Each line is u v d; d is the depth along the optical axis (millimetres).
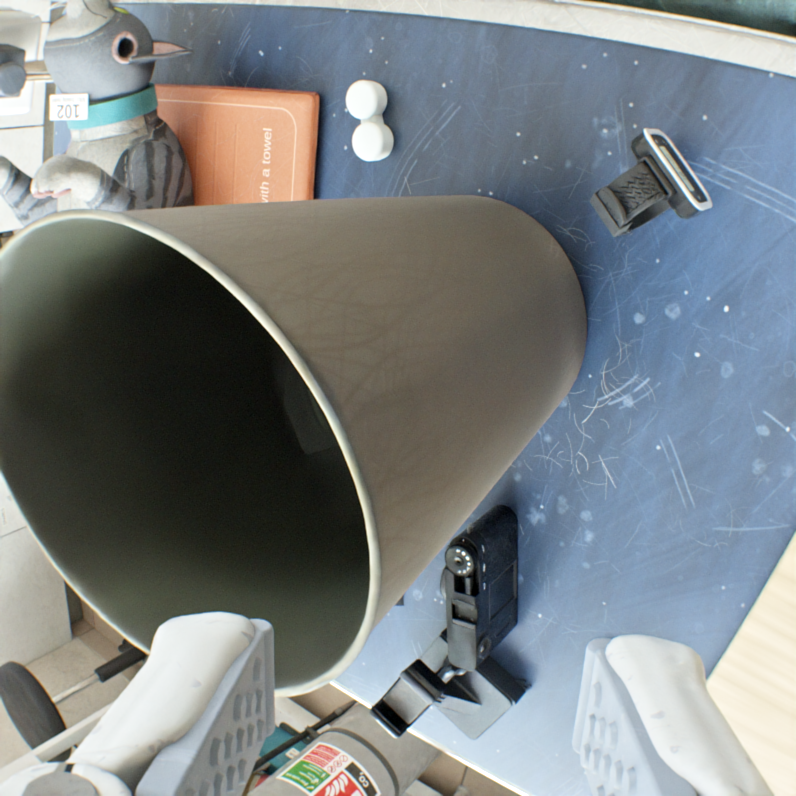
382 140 538
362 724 1466
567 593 560
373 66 542
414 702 580
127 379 451
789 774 467
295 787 1296
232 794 74
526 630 590
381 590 254
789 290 420
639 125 447
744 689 475
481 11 544
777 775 472
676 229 451
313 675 282
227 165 627
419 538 277
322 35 560
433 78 518
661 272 463
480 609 536
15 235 322
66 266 376
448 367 309
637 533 515
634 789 64
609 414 507
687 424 477
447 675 590
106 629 2627
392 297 306
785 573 443
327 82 569
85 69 537
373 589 246
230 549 421
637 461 503
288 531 442
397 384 275
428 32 510
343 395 248
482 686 601
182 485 449
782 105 394
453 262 366
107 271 403
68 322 411
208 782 64
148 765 61
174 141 613
